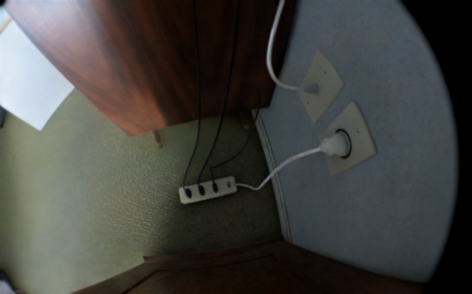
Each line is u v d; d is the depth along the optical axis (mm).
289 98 342
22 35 292
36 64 554
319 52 172
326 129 224
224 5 167
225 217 584
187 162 660
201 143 674
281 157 486
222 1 160
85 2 102
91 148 753
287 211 496
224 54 267
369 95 114
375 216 127
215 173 634
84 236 626
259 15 183
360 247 151
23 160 885
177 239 582
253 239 548
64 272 576
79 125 820
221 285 262
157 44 223
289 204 472
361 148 147
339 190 219
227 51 260
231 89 369
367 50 85
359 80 122
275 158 544
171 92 348
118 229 618
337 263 176
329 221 253
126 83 289
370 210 139
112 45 197
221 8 172
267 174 606
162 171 663
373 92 105
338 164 207
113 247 598
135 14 157
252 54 270
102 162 717
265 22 196
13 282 543
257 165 621
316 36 164
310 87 214
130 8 144
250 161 629
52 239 641
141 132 481
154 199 636
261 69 311
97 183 691
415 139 56
